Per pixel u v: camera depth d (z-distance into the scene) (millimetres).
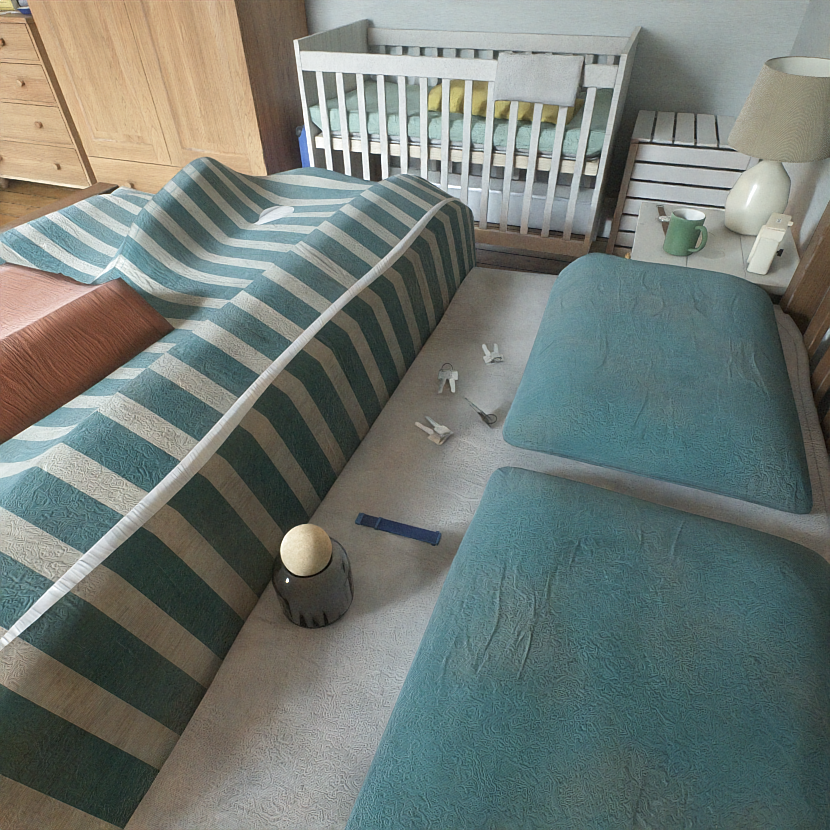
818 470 871
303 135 2648
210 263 1279
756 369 947
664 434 844
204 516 670
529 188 2178
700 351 980
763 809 476
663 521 712
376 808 500
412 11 2531
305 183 1580
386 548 800
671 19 2229
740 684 555
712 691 549
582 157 2040
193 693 636
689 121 2264
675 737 518
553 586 638
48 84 2897
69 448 648
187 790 573
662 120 2282
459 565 698
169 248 1248
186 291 1186
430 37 2526
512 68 1914
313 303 930
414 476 904
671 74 2341
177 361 763
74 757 528
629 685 553
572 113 2152
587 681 557
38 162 3269
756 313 1090
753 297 1135
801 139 1279
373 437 974
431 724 542
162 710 600
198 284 1208
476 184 2876
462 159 2199
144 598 600
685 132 2148
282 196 1560
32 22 2727
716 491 818
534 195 2840
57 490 617
